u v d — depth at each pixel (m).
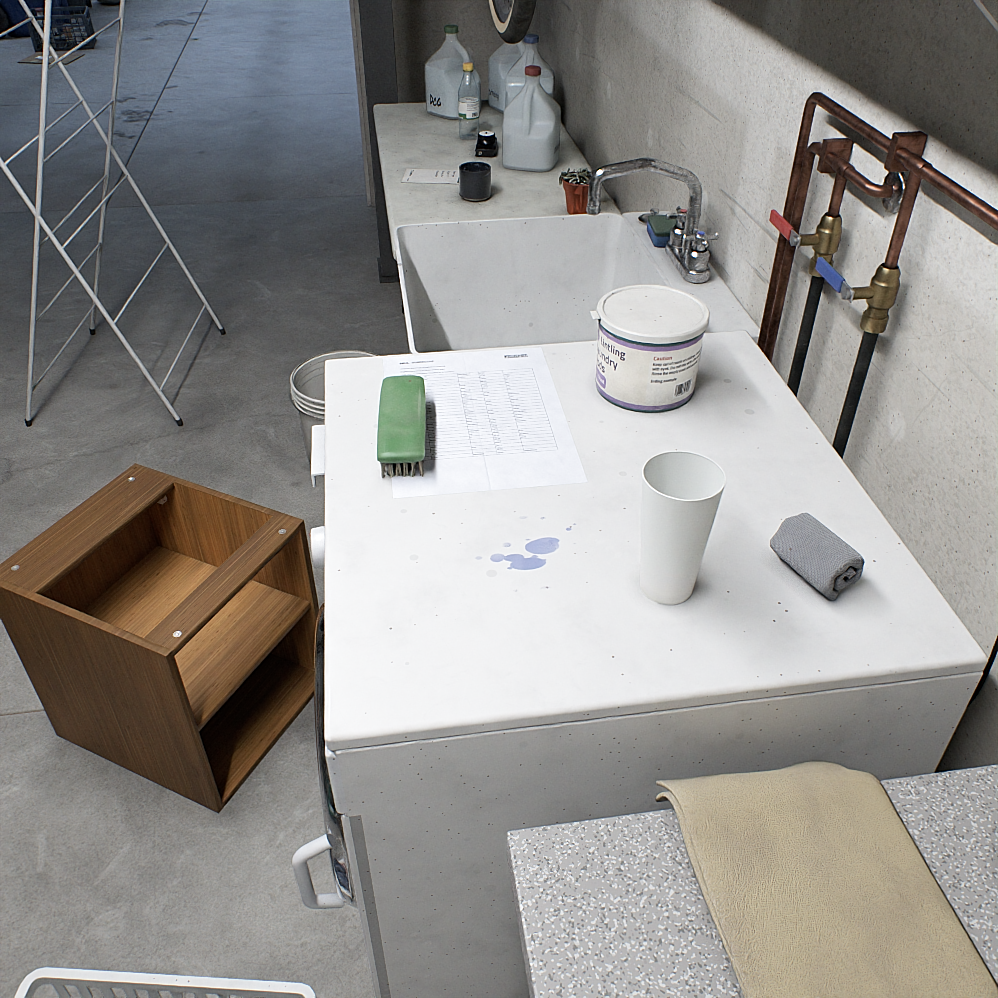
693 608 0.961
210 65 6.404
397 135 2.896
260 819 1.848
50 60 6.454
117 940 1.657
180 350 3.065
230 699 2.063
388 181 2.578
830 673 0.894
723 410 1.256
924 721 0.960
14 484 2.695
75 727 1.928
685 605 0.964
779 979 0.716
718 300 1.711
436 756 0.870
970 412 1.076
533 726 0.867
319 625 1.288
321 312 3.547
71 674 1.780
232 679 1.805
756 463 1.161
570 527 1.062
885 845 0.807
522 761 0.896
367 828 0.926
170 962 1.627
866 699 0.920
